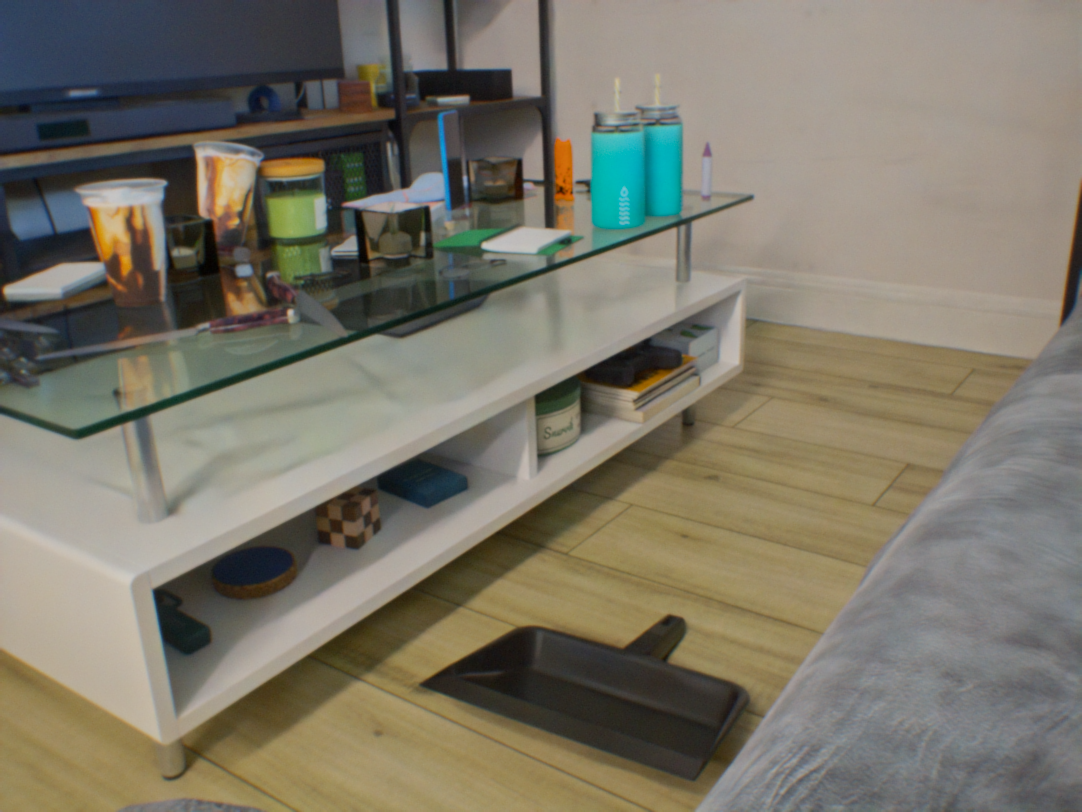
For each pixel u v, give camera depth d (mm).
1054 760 379
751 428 1913
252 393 1323
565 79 2744
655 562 1448
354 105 2201
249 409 1266
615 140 1477
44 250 1792
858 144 2348
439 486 1365
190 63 1962
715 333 1858
